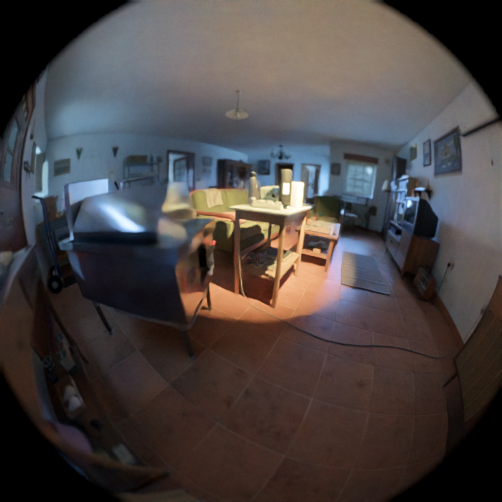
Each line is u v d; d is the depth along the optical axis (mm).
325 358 866
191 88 1655
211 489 175
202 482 203
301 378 751
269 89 1810
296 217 1309
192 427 462
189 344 780
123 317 1031
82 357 533
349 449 322
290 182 1127
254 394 668
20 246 417
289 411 575
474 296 555
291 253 1693
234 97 2091
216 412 558
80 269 617
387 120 1824
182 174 5354
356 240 3341
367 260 2306
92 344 709
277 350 941
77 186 590
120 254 563
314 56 910
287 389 694
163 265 579
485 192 405
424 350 721
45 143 924
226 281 1673
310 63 1055
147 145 3437
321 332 1072
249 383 728
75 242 607
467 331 521
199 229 776
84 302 1048
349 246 2912
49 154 1217
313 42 683
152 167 3791
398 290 1515
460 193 842
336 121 2612
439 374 477
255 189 1266
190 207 877
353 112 2024
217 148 5740
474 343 263
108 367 615
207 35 622
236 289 1467
